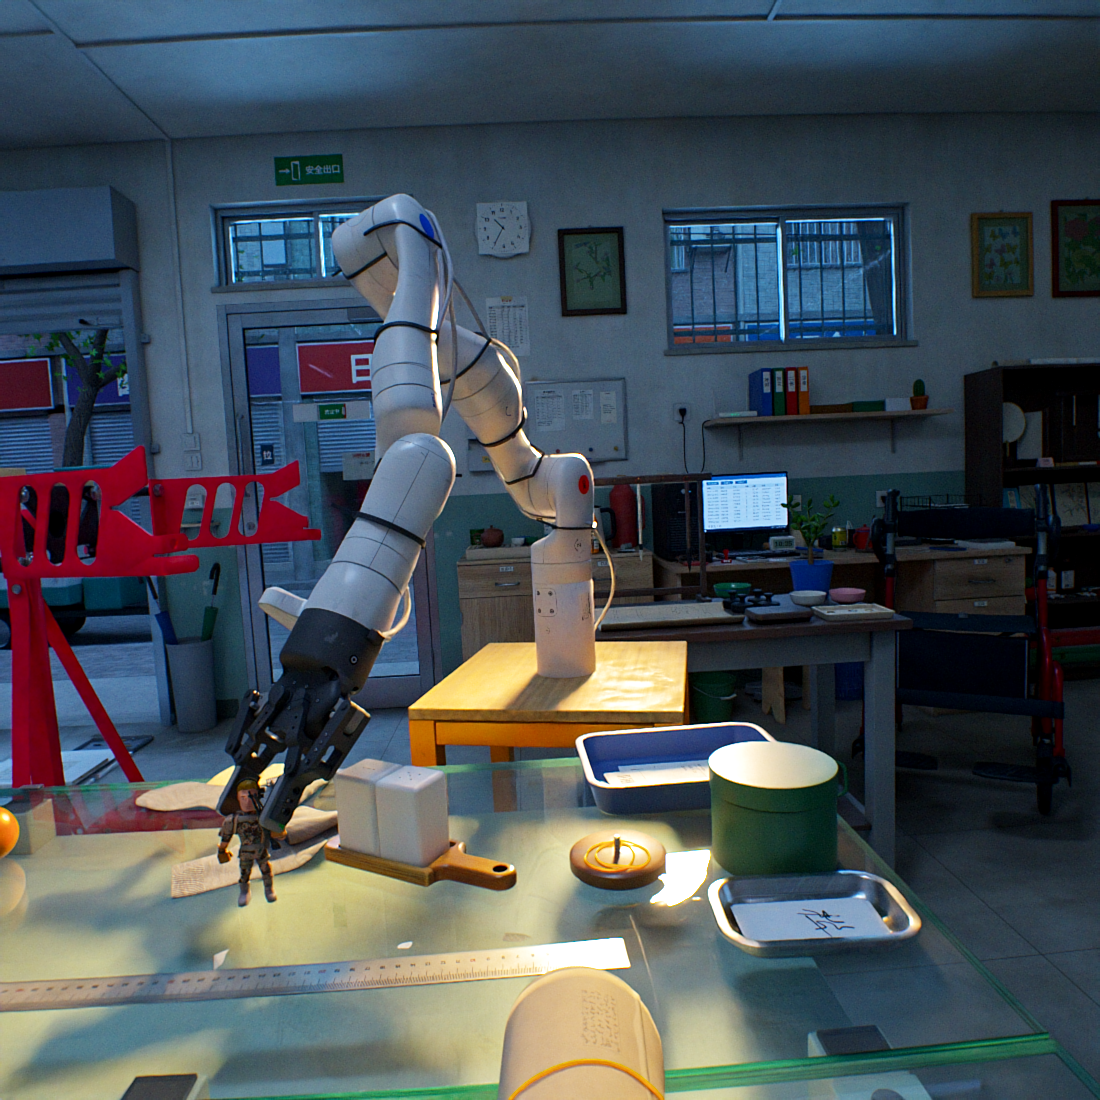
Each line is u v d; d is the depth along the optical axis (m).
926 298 3.806
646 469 3.829
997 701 2.216
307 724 0.581
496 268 3.717
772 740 0.776
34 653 2.014
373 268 0.824
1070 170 3.776
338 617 0.612
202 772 3.090
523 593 3.407
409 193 3.671
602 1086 0.291
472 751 3.197
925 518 2.845
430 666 3.877
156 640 3.728
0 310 3.590
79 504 1.564
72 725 3.842
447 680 1.121
